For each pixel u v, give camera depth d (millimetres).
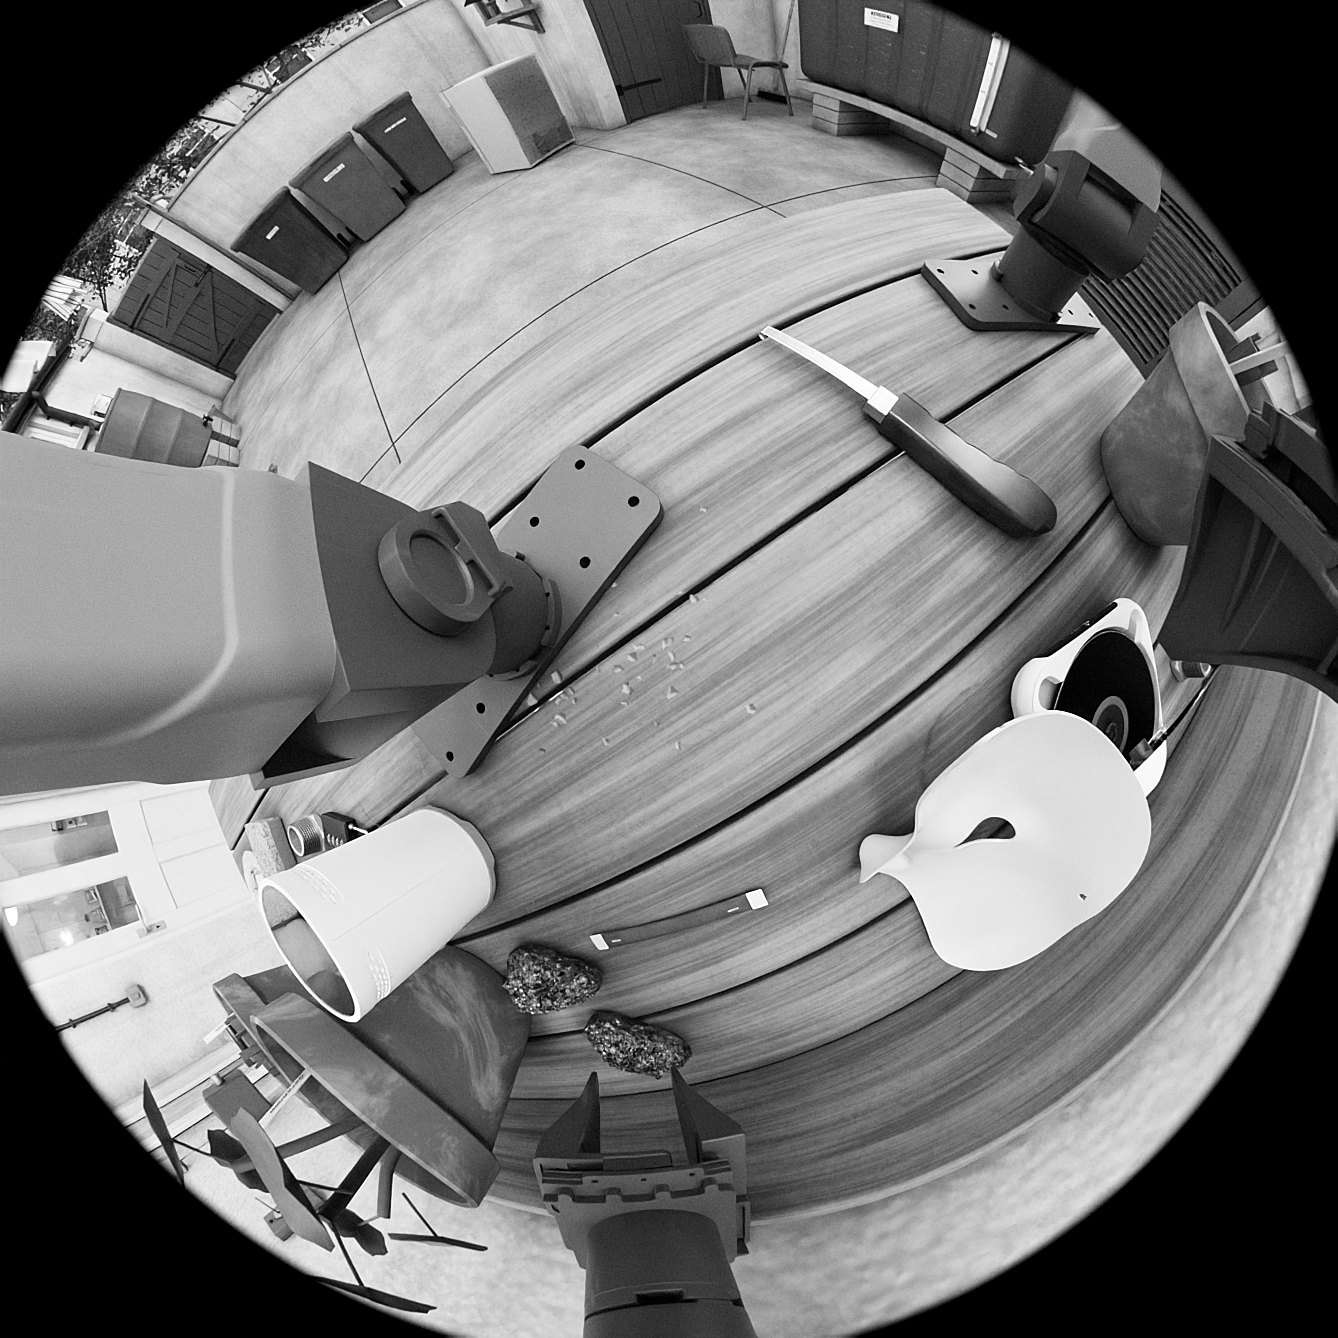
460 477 228
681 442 201
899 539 178
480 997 190
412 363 1290
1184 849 72
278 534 53
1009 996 115
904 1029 149
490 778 222
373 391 1345
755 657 193
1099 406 136
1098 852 89
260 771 69
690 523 200
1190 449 56
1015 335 151
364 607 72
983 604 168
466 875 192
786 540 190
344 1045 94
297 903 101
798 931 186
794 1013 184
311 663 55
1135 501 118
